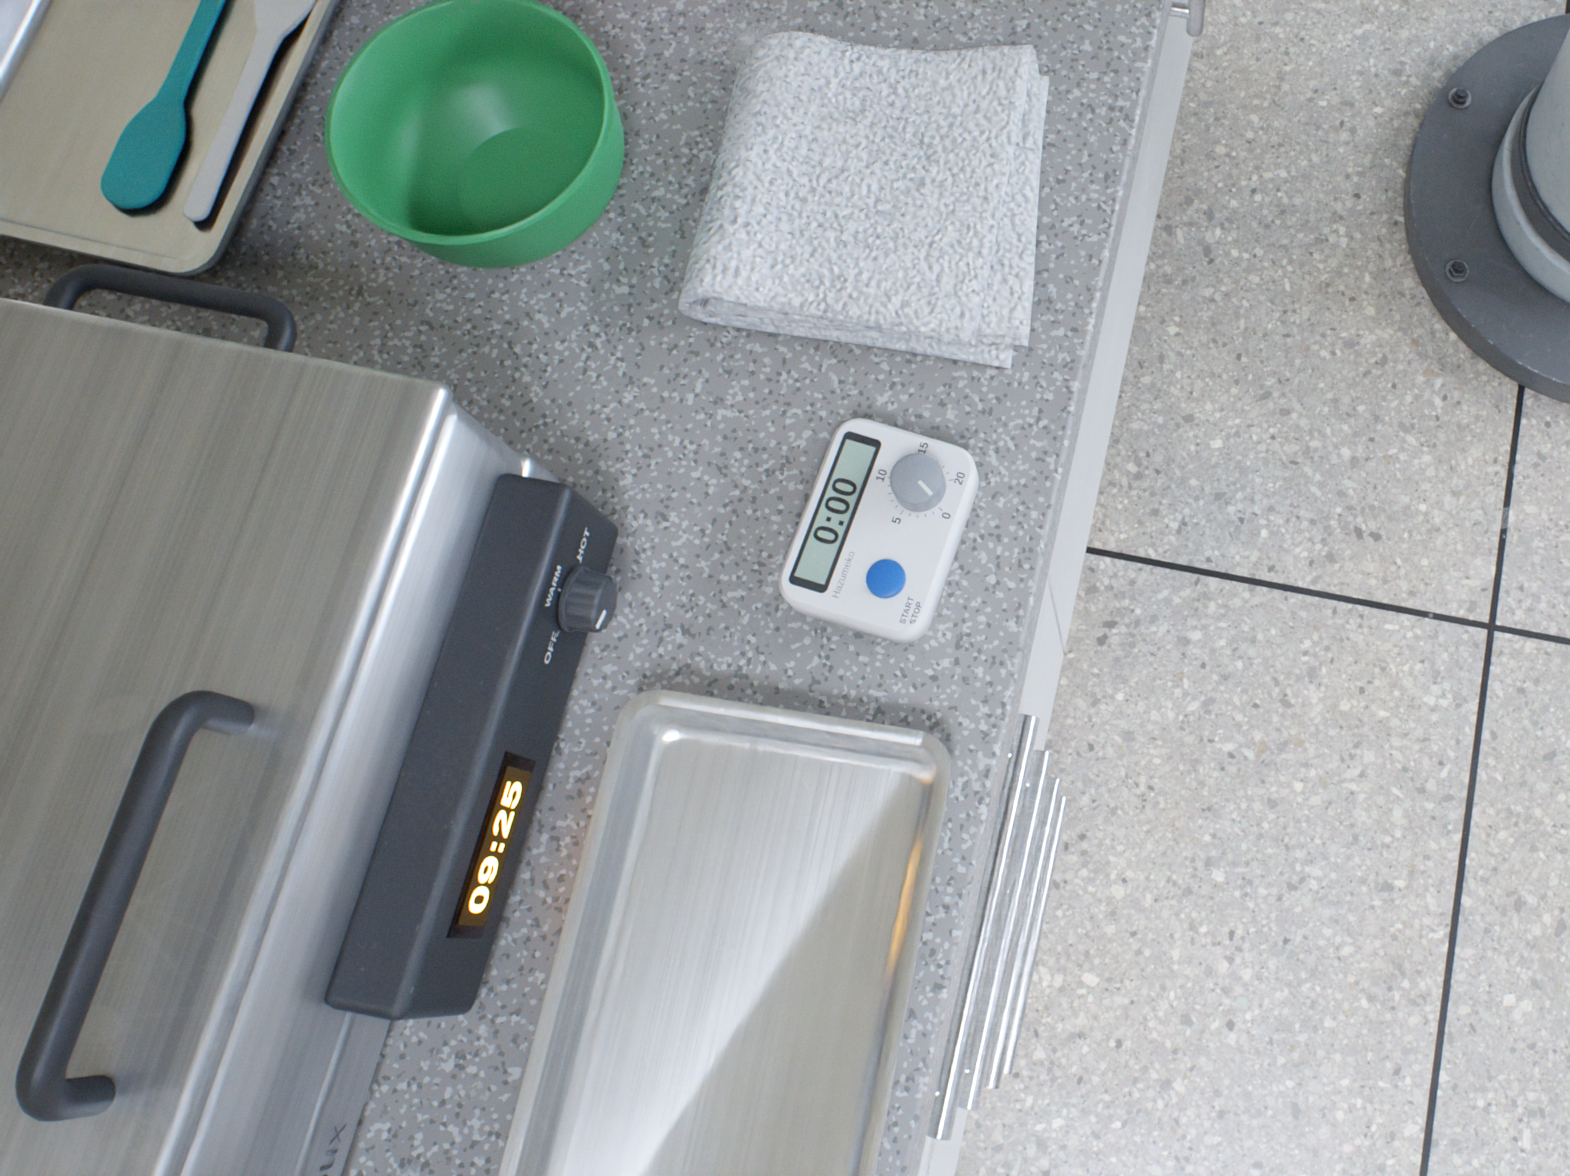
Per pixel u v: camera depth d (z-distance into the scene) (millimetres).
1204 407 1619
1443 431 1617
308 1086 530
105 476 522
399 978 531
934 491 630
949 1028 634
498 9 668
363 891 539
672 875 614
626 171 709
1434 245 1629
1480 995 1448
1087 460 1250
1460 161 1660
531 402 674
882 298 668
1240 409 1620
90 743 495
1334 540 1579
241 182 678
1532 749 1519
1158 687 1529
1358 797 1501
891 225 681
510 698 566
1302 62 1748
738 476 666
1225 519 1583
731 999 601
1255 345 1642
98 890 447
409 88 683
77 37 722
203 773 493
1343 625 1552
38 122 708
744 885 614
